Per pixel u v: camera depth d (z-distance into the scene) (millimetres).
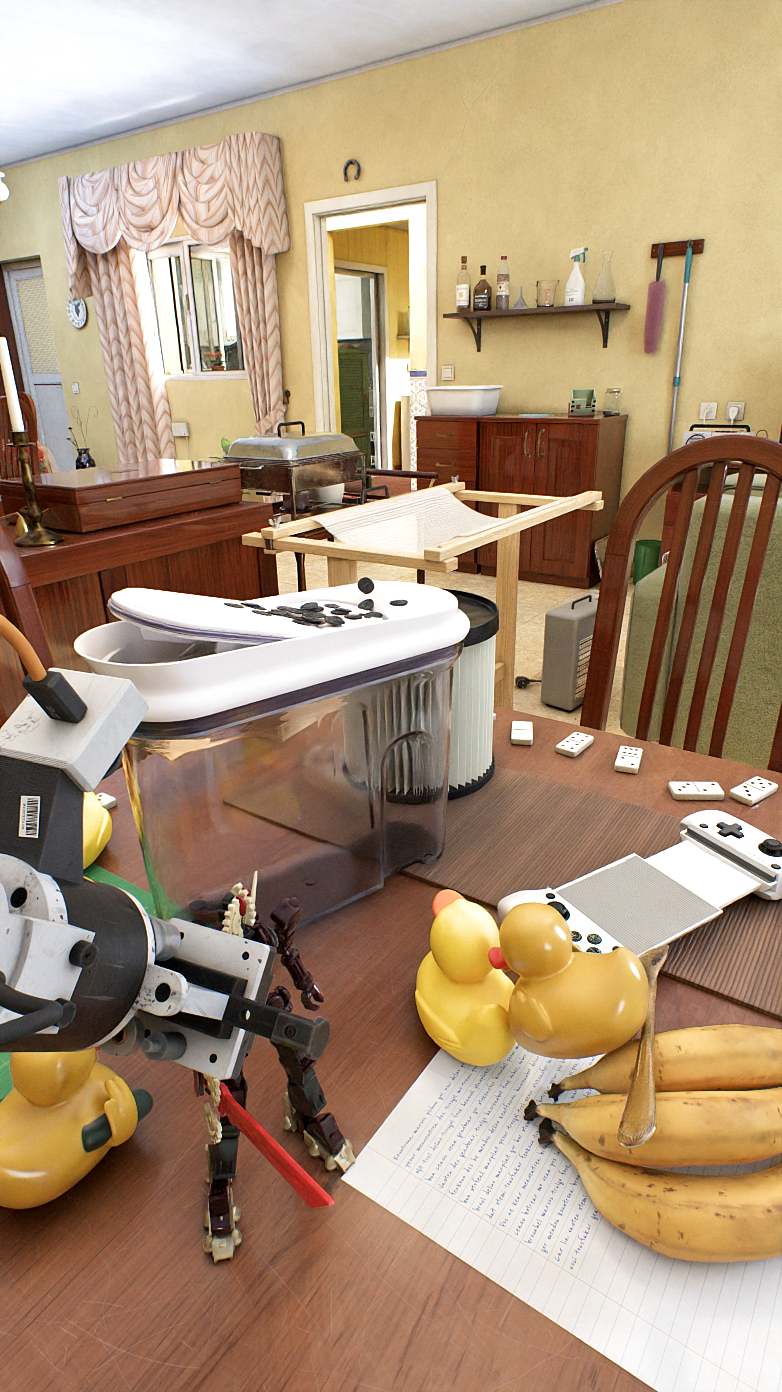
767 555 1868
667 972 540
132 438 6387
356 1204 398
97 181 5519
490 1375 329
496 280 4366
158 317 6044
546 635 2700
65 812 241
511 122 4057
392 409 8849
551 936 424
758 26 3375
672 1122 373
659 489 1145
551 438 4038
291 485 2189
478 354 4565
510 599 2422
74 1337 345
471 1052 450
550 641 2696
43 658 1129
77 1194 405
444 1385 326
